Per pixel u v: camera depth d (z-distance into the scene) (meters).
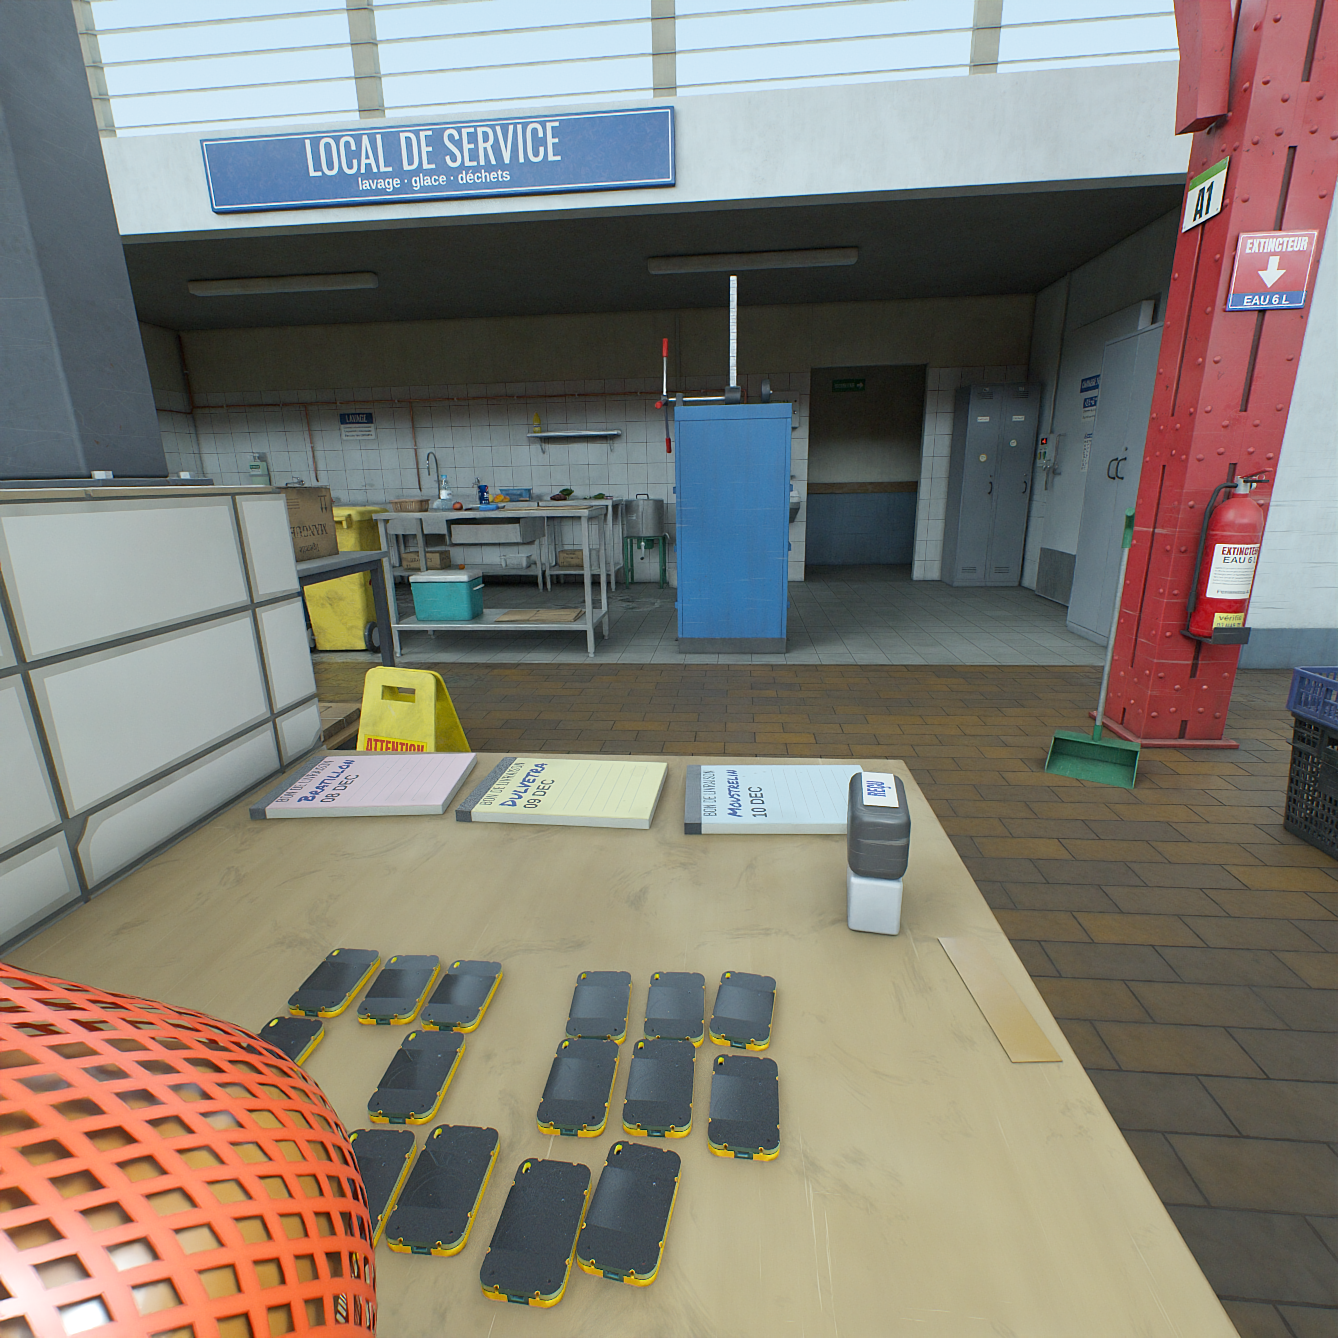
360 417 7.178
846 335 6.565
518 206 3.490
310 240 4.585
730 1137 0.266
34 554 0.408
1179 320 2.529
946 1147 0.266
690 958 0.374
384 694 1.774
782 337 6.621
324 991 0.347
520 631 5.061
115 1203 0.068
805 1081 0.297
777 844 0.488
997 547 6.513
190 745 0.527
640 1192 0.246
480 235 4.557
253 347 7.101
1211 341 2.367
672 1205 0.245
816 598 6.165
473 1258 0.232
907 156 3.281
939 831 0.501
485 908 0.422
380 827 0.524
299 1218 0.078
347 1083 0.300
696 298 6.272
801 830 0.500
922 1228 0.238
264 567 0.608
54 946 0.395
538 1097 0.292
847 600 6.036
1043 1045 0.312
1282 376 2.375
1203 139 2.404
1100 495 4.320
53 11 0.479
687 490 4.065
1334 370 3.353
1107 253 5.117
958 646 4.362
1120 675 2.892
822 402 7.941
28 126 0.462
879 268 5.472
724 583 4.191
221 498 0.558
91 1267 0.061
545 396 6.929
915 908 0.413
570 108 3.356
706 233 4.607
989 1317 0.213
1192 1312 0.213
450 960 0.376
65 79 0.488
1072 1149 0.265
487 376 6.965
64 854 0.429
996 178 3.272
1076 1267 0.225
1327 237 3.214
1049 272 5.680
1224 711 2.695
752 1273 0.226
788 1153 0.265
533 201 3.478
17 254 0.467
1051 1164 0.259
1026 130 3.211
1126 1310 0.214
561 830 0.514
